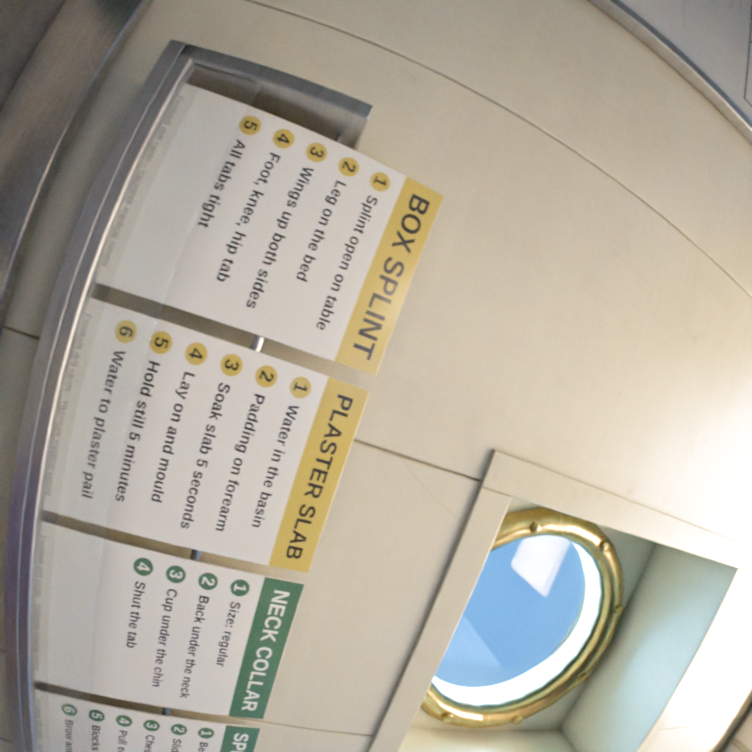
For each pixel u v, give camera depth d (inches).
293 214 10.68
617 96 13.52
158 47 9.31
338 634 15.11
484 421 14.85
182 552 13.06
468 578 15.82
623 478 17.05
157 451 10.89
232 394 11.31
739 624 22.55
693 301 16.35
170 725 12.80
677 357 16.64
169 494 11.27
